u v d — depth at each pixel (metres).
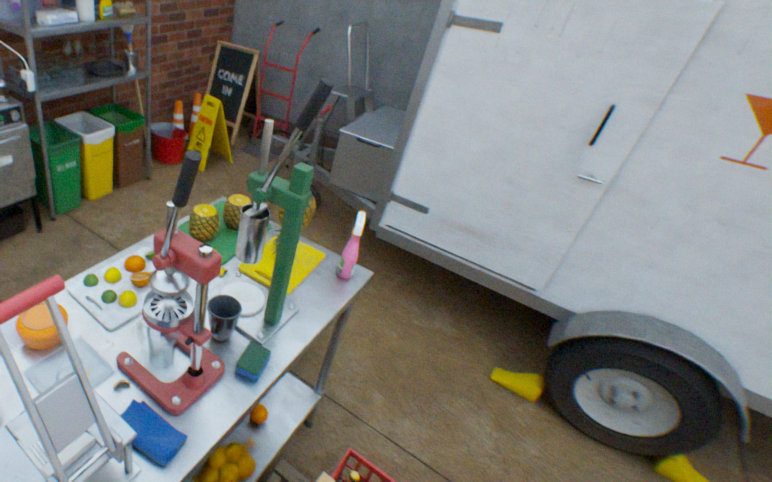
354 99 3.636
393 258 3.187
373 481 1.885
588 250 1.990
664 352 1.825
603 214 1.907
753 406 1.809
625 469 2.000
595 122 1.794
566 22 1.742
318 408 2.154
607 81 1.726
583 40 1.729
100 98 3.811
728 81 1.543
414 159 2.325
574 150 1.871
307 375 2.309
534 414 2.204
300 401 1.892
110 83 3.177
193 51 4.414
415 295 2.875
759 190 1.587
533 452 2.039
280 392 1.923
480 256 2.282
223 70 4.565
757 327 1.719
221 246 1.649
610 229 1.910
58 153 3.112
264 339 1.293
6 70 3.119
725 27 1.504
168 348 1.259
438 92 2.134
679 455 1.963
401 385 2.295
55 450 0.744
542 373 2.418
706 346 1.806
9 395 1.107
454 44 2.019
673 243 1.792
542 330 2.687
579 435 2.125
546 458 2.019
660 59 1.612
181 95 4.542
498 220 2.164
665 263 1.831
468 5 1.931
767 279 1.654
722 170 1.629
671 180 1.729
